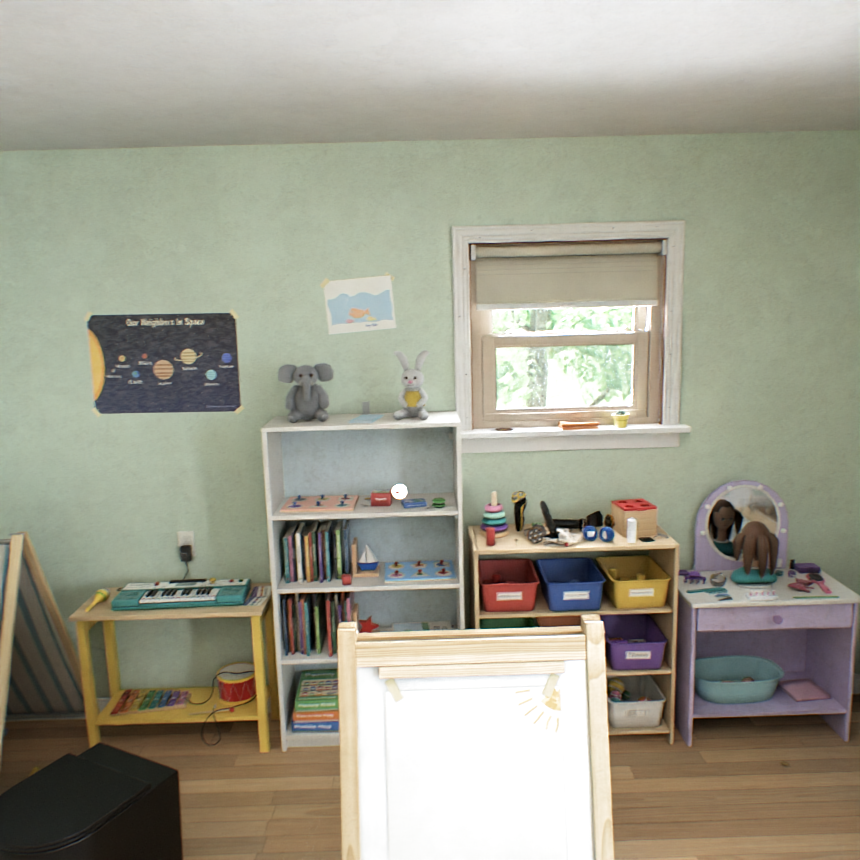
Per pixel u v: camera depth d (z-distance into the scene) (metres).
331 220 3.107
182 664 3.418
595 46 1.960
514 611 3.054
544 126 2.865
